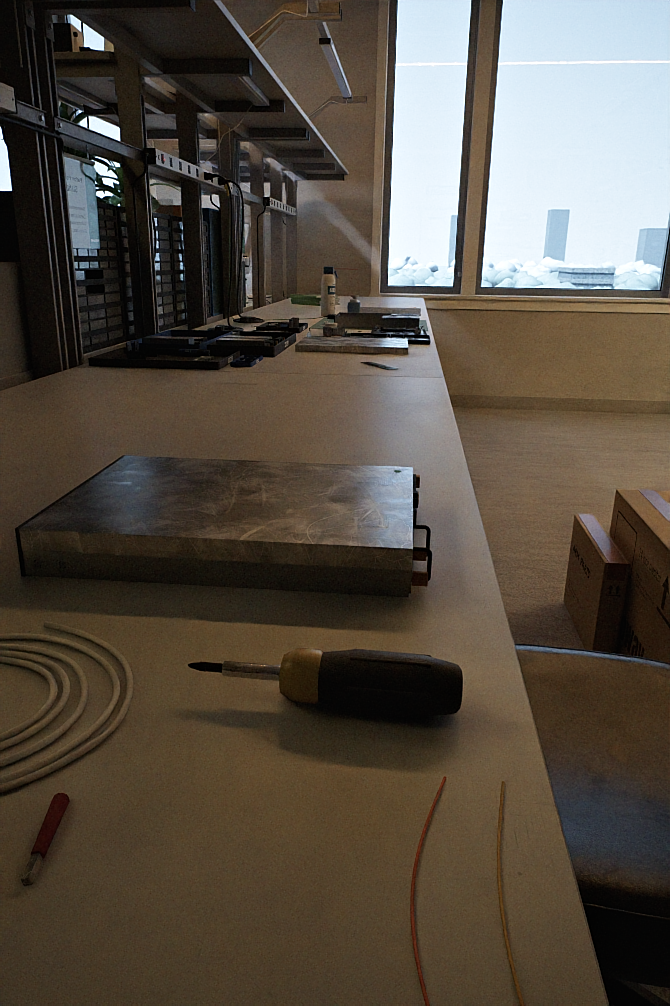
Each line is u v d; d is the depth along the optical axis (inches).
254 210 153.74
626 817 29.75
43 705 17.48
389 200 210.54
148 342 79.86
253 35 120.25
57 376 64.33
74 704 17.54
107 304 84.43
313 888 12.52
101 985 10.81
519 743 16.34
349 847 13.40
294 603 22.80
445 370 217.93
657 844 28.08
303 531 23.98
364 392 58.67
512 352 214.23
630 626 78.00
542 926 11.86
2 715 17.08
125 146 79.39
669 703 37.07
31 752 15.70
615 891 25.46
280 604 22.72
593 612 81.29
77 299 69.98
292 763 15.60
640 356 210.87
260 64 83.47
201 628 21.19
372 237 207.39
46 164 62.96
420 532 28.85
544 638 86.68
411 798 14.63
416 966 11.16
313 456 39.63
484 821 14.06
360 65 194.37
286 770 15.38
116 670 18.99
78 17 63.12
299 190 205.96
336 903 12.23
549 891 12.52
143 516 25.16
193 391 58.10
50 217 64.27
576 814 29.80
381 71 193.76
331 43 133.46
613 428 195.95
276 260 178.46
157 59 80.09
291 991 10.76
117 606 22.45
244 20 193.79
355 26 191.58
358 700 16.78
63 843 13.40
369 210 205.75
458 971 11.09
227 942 11.51
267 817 14.09
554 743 34.51
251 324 115.84
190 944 11.47
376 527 24.42
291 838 13.58
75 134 67.69
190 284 111.84
